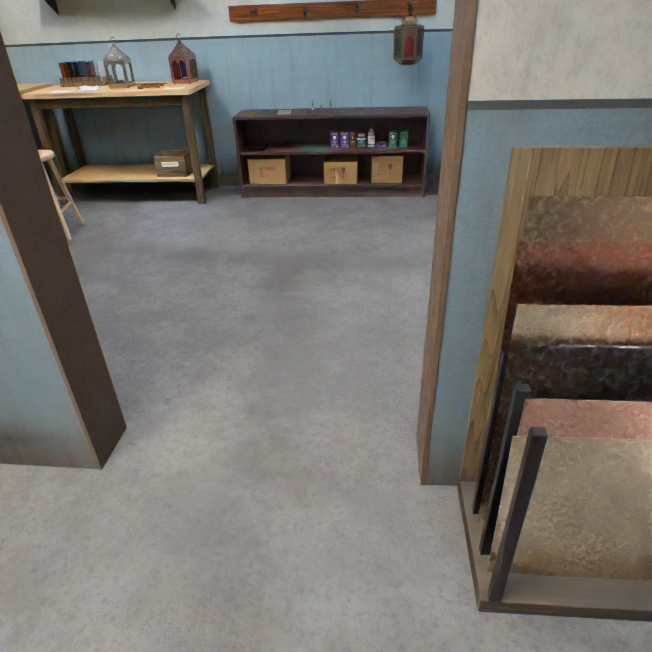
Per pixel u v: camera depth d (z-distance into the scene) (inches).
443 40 146.39
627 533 48.10
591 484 45.77
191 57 148.76
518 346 45.44
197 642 49.15
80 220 145.90
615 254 44.73
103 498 64.16
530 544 49.86
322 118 159.48
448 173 45.65
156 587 54.01
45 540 59.23
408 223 139.97
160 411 77.78
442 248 48.64
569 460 44.75
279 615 51.13
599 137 40.92
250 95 158.92
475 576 52.11
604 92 39.17
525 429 43.71
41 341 57.34
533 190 42.71
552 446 44.22
